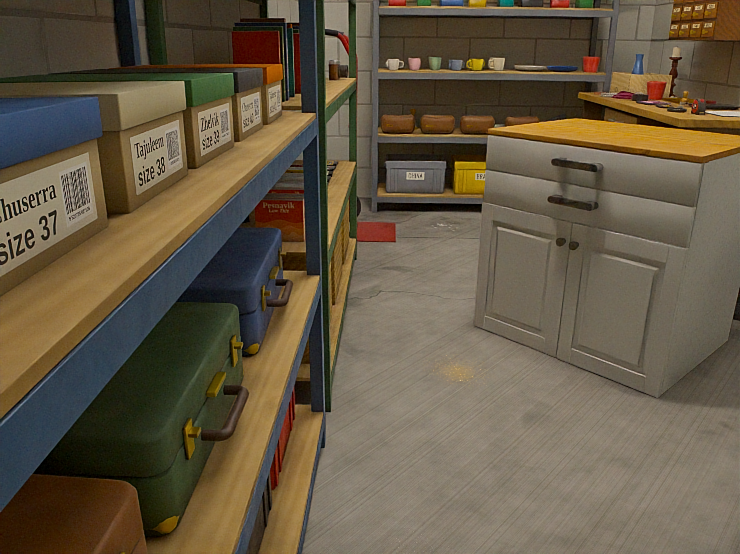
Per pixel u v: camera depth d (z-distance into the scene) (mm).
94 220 515
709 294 2105
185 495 775
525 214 2237
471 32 4230
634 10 4138
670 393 2049
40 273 430
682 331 2011
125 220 560
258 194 828
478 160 4453
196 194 658
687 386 2091
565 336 2229
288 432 1596
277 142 1008
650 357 2005
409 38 4259
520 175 2221
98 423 716
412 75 3941
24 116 404
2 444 279
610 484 1621
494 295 2429
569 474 1661
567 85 4325
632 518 1501
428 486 1617
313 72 1417
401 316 2634
